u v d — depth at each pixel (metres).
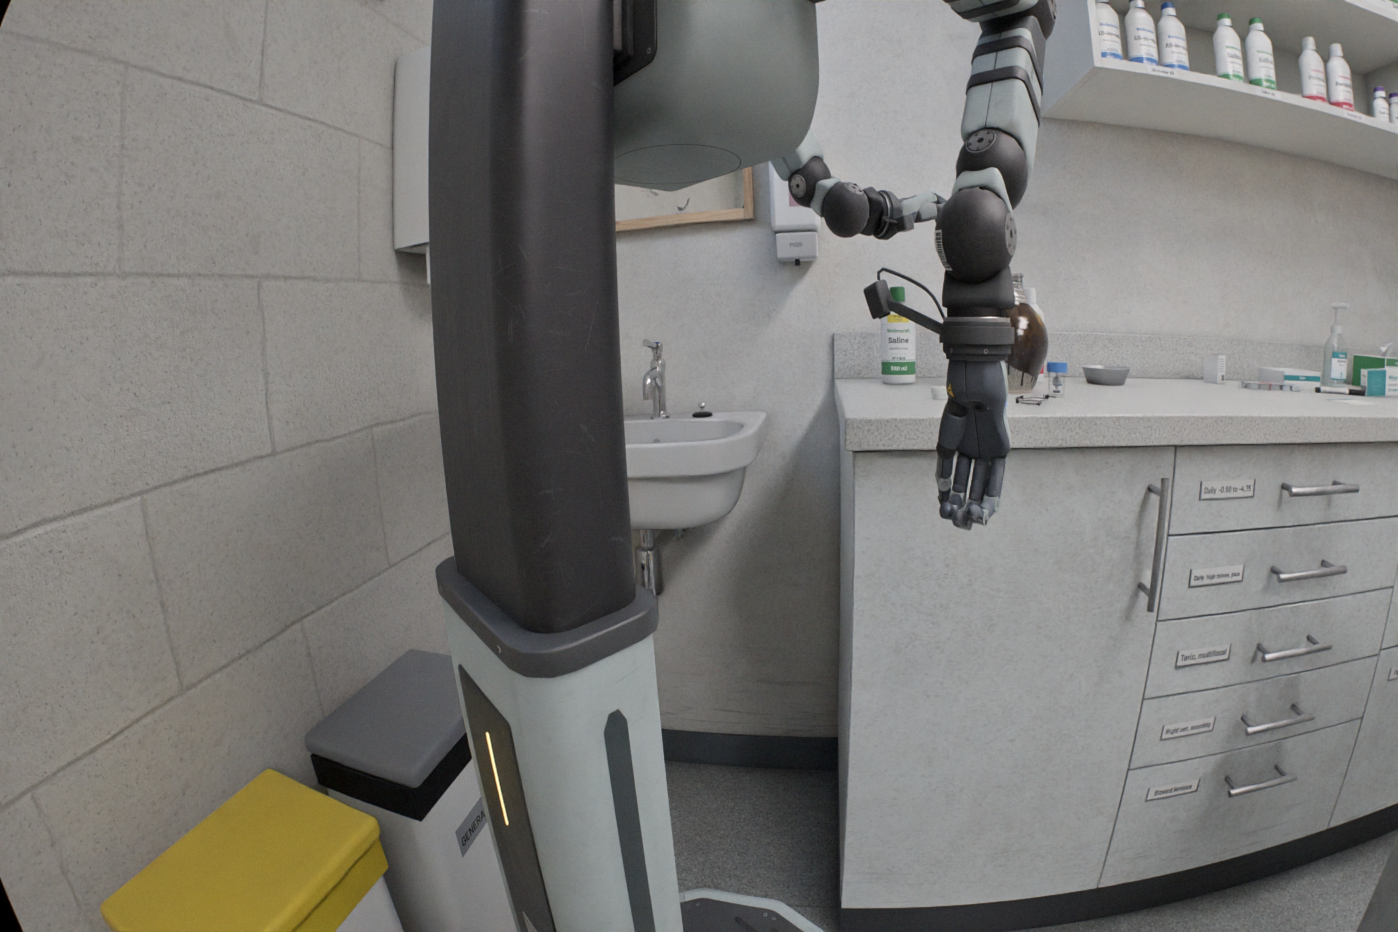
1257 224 1.097
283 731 0.663
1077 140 1.152
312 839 0.487
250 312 0.635
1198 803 0.766
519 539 0.324
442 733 0.706
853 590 0.794
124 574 0.438
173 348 0.511
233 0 0.524
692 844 1.242
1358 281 1.054
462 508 0.392
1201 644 0.728
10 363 0.302
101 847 0.352
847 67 1.208
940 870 0.849
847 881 0.875
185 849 0.418
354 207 0.836
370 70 0.831
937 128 1.201
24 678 0.301
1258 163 1.070
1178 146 1.108
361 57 0.803
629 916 0.365
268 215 0.653
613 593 0.357
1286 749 0.727
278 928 0.378
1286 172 1.057
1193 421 0.665
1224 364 1.061
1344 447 0.642
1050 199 1.186
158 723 0.460
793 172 0.812
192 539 0.540
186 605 0.523
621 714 0.351
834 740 1.456
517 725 0.335
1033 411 0.730
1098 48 0.857
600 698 0.338
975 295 0.441
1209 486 0.693
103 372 0.415
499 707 0.357
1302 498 0.667
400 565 0.979
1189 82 0.838
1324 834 0.796
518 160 0.290
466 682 0.404
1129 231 1.165
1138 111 1.027
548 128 0.295
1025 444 0.708
